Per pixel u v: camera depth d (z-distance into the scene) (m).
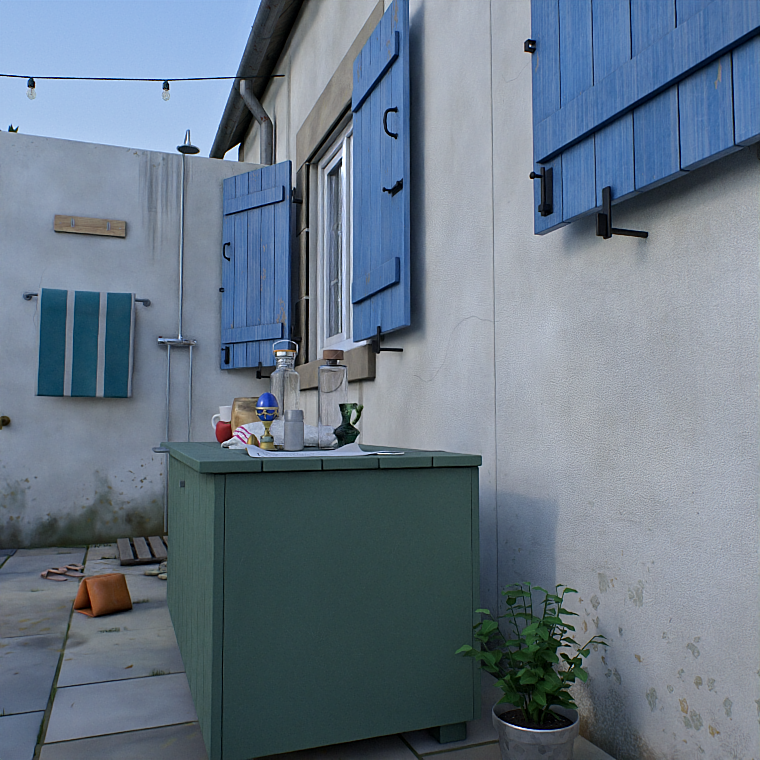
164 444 2.173
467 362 1.958
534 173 1.440
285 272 3.744
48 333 3.619
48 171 3.769
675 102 1.130
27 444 3.653
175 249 3.981
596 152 1.315
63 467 3.707
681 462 1.207
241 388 4.066
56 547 3.636
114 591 2.379
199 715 1.391
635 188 1.218
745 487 1.083
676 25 1.136
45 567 3.137
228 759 1.236
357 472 1.353
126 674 1.806
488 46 1.883
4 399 3.628
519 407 1.699
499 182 1.813
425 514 1.398
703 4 1.080
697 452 1.174
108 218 3.863
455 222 2.048
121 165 3.904
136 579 2.895
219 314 4.047
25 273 3.699
